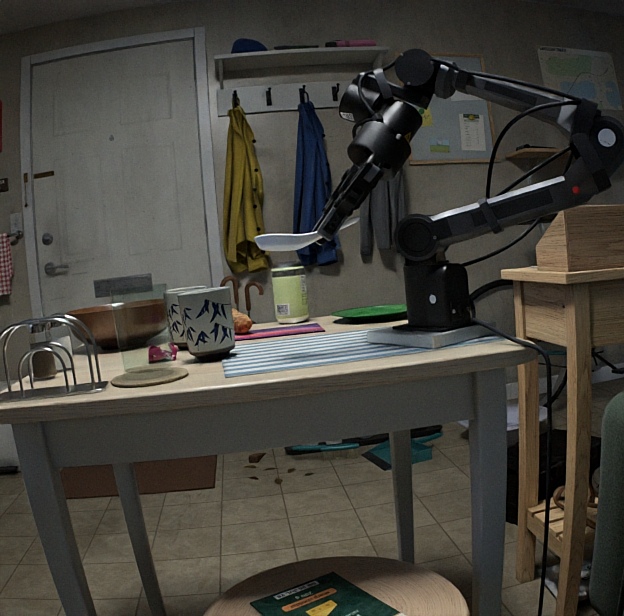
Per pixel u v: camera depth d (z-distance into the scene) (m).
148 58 2.745
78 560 0.714
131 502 1.177
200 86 2.788
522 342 0.708
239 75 2.823
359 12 2.872
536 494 1.353
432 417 0.749
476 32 2.970
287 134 2.888
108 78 2.725
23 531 1.898
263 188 2.898
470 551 1.603
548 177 3.106
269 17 2.810
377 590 0.694
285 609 0.661
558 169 3.111
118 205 2.802
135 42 2.713
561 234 1.079
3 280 2.672
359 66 2.903
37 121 2.691
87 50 2.678
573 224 1.063
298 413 0.724
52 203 2.749
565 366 2.733
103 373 0.803
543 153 2.886
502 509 0.766
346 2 2.857
